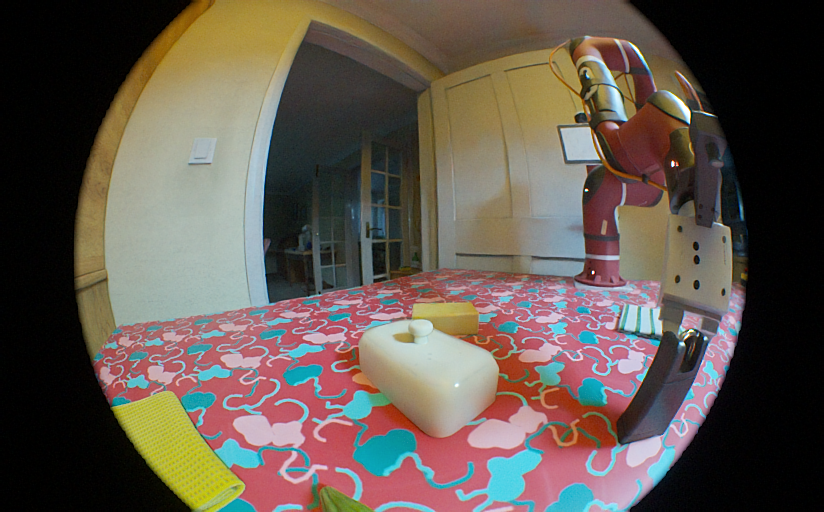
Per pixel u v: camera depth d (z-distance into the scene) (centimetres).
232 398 12.4
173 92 16.9
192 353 16.7
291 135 225.1
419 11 65.4
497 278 74.9
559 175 75.7
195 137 31.5
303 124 204.7
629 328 19.6
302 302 48.7
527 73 72.2
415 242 229.1
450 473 8.4
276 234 511.0
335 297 54.5
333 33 58.5
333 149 297.0
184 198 33.2
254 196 50.2
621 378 12.0
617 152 16.8
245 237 49.2
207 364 16.0
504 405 14.9
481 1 49.4
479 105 95.6
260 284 53.3
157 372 8.6
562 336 25.8
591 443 6.7
